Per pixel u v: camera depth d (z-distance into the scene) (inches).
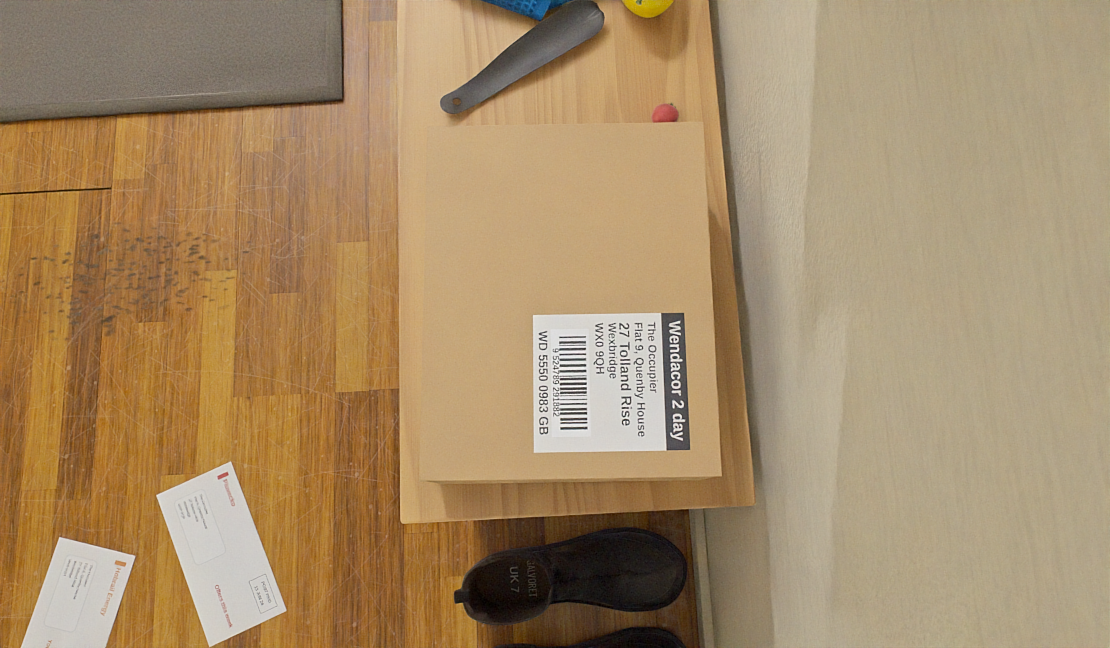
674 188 26.04
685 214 25.86
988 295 13.05
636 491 27.32
